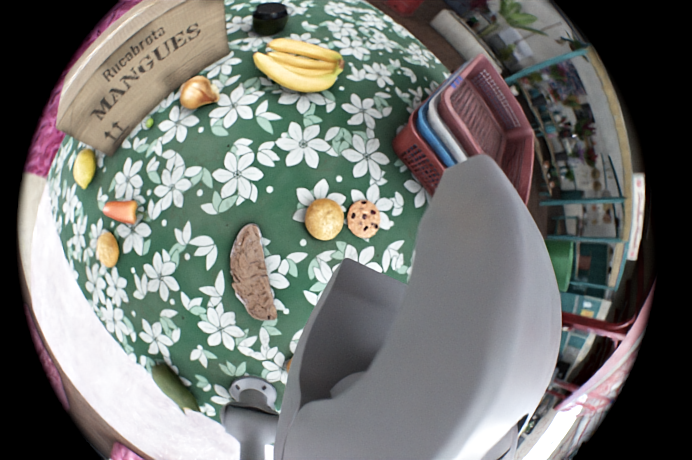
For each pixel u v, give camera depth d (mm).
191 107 261
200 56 232
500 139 474
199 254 312
